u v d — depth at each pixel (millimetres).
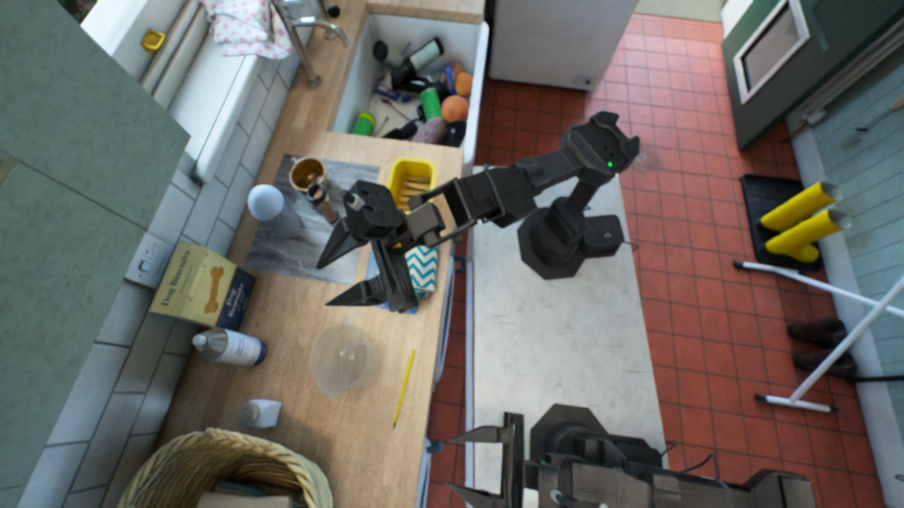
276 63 1005
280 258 889
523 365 857
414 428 749
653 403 824
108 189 302
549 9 1804
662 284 1796
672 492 482
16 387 254
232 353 686
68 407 564
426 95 1256
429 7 1219
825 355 1510
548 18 1846
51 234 265
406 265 432
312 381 784
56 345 276
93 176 289
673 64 2338
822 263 1799
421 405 765
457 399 1610
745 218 1925
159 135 343
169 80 817
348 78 1159
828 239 1818
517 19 1878
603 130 561
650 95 2243
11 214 240
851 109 1776
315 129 1034
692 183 2008
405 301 374
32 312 258
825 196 1550
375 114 1388
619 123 2165
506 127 2161
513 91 2263
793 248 1724
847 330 1676
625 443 775
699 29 2455
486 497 484
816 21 1671
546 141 2121
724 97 2234
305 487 542
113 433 645
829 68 1565
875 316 1280
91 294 298
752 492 465
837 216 1556
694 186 2001
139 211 332
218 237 856
